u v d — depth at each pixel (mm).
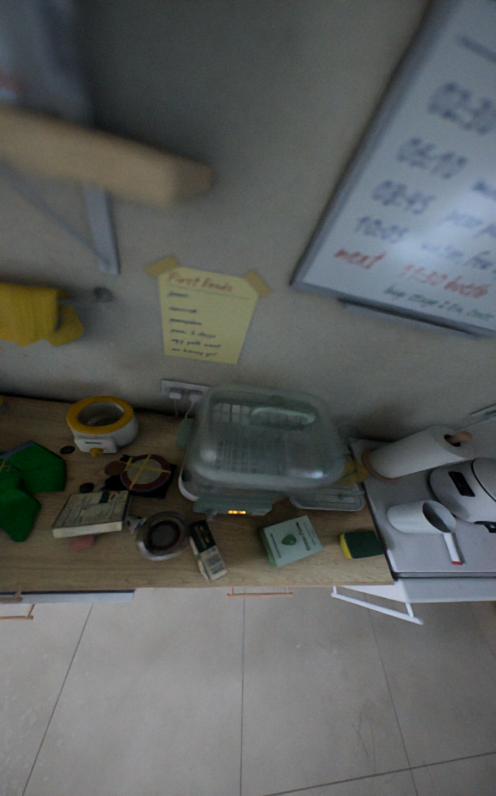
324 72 192
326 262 313
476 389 572
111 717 754
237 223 284
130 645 868
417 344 449
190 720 785
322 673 934
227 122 216
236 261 323
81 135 109
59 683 775
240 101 206
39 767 670
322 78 195
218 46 183
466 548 621
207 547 416
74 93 153
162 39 181
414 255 303
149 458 549
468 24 169
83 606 909
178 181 131
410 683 974
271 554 473
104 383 583
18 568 399
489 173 235
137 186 124
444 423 732
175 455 612
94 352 486
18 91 136
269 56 186
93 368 532
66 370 541
